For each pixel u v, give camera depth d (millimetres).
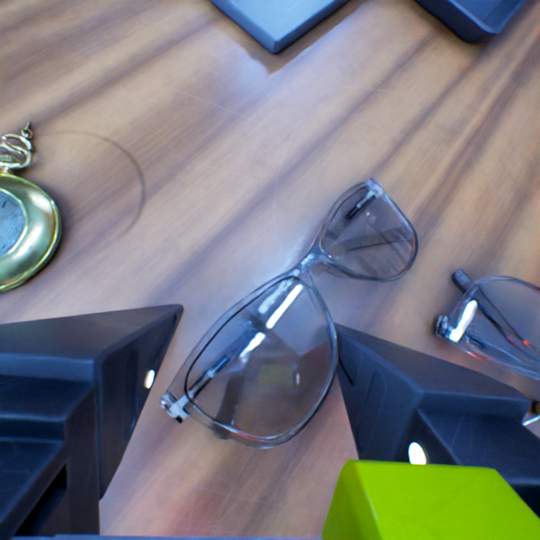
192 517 93
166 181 122
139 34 139
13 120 115
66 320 62
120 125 124
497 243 150
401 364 63
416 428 51
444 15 183
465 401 53
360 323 122
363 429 71
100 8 139
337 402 111
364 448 69
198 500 94
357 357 78
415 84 170
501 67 192
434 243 141
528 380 131
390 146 153
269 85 147
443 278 137
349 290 125
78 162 116
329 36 166
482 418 52
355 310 123
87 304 103
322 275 125
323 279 124
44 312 100
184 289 111
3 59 122
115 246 110
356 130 151
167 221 117
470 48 190
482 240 148
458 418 51
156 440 96
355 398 76
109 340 52
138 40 138
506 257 148
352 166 144
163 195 120
